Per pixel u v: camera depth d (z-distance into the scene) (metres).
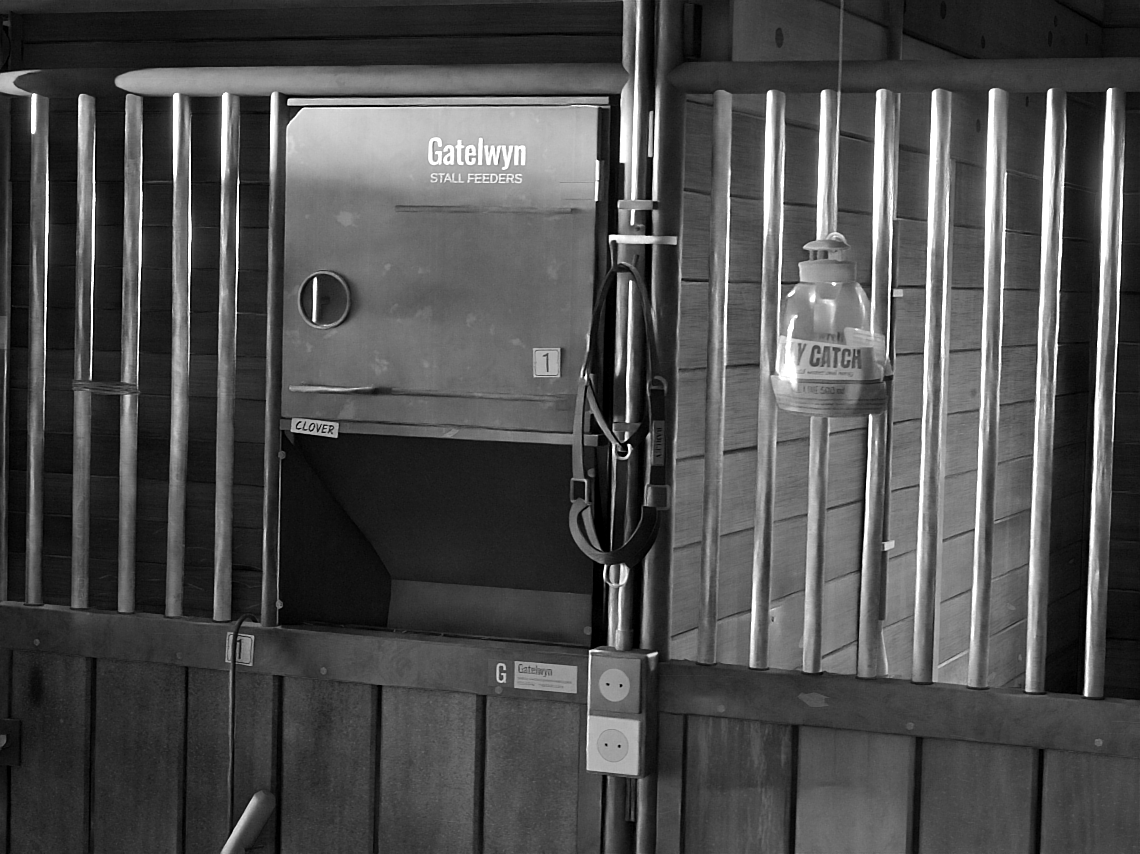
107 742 4.158
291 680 4.017
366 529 4.157
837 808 3.669
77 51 8.262
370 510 4.119
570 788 3.833
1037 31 6.158
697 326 3.922
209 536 8.150
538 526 4.010
